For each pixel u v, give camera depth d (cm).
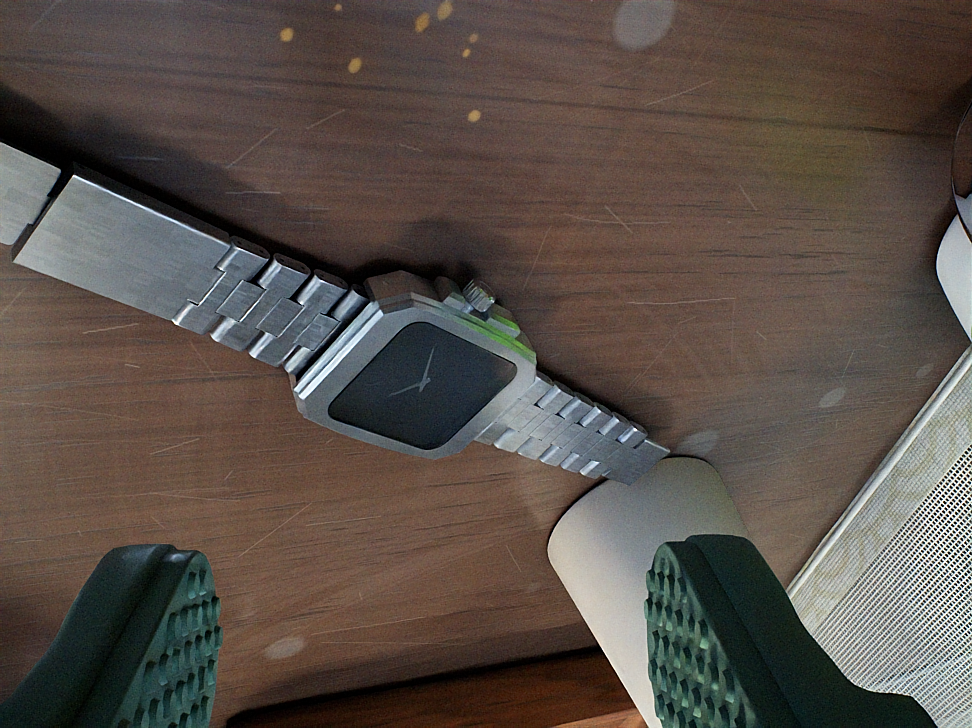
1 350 17.0
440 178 17.7
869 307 26.3
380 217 17.8
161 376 18.8
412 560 27.5
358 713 31.8
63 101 14.1
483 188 18.2
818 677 8.4
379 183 17.3
